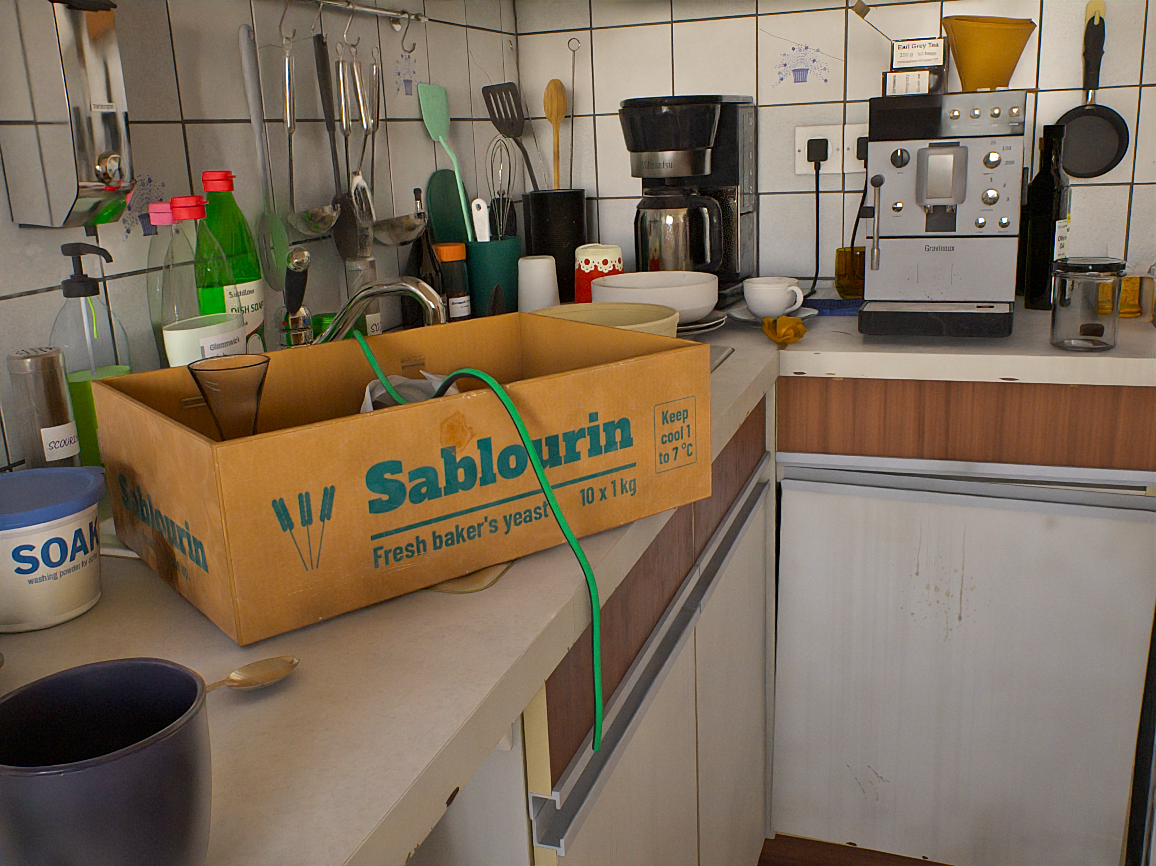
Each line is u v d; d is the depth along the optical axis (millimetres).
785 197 2011
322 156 1495
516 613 701
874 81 1908
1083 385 1382
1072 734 1502
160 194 1200
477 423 740
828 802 1655
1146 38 1756
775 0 1929
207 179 1161
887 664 1566
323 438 673
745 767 1503
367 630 687
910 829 1621
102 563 821
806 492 1541
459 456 736
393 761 540
